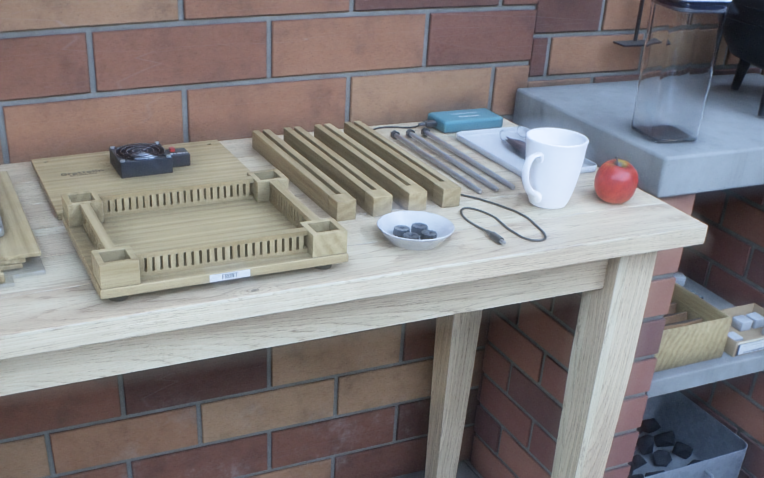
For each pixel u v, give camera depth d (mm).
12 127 1504
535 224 1357
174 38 1534
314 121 1707
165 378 1859
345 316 1295
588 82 1894
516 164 1584
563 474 1665
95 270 1106
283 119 1681
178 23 1529
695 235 1391
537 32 1791
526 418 2039
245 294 1146
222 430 1978
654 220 1398
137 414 1883
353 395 2069
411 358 2080
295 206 1252
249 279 1182
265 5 1564
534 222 1363
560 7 1782
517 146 1624
